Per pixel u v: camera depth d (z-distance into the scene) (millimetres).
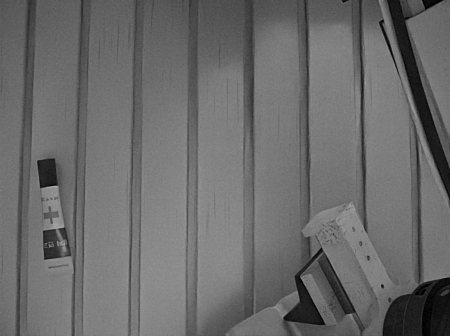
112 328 662
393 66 690
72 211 673
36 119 682
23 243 682
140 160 680
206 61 689
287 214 674
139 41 703
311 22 694
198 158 679
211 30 692
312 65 690
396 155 681
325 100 686
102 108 684
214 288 667
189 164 691
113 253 669
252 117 696
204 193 676
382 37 693
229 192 676
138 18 706
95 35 691
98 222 672
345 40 692
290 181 678
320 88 687
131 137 682
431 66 298
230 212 674
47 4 694
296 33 693
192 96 698
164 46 690
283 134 682
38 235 671
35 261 668
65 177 676
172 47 690
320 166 679
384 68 690
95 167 678
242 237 672
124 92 685
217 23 693
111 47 690
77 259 680
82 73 699
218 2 696
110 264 668
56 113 683
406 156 681
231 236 672
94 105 684
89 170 677
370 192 677
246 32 705
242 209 674
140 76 699
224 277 668
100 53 689
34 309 663
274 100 686
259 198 676
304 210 687
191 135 694
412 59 287
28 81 698
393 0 283
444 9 295
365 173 680
